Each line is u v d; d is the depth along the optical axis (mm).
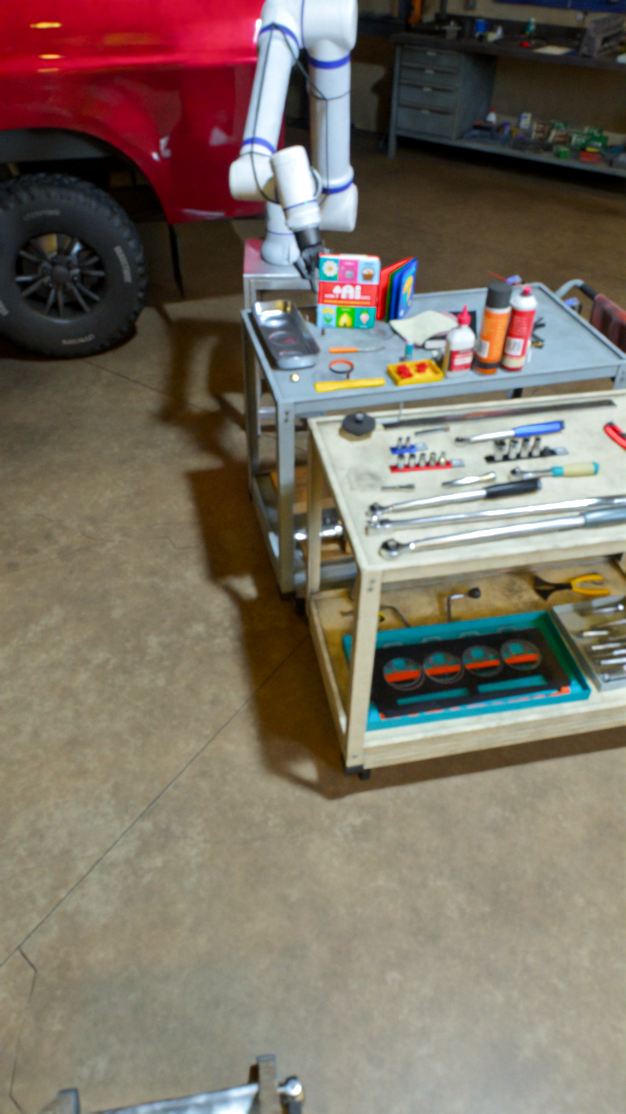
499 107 6547
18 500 2936
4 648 2377
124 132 3158
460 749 1925
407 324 2191
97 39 2949
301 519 2485
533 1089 1532
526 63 6243
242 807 1985
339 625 2136
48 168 4441
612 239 5189
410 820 1965
